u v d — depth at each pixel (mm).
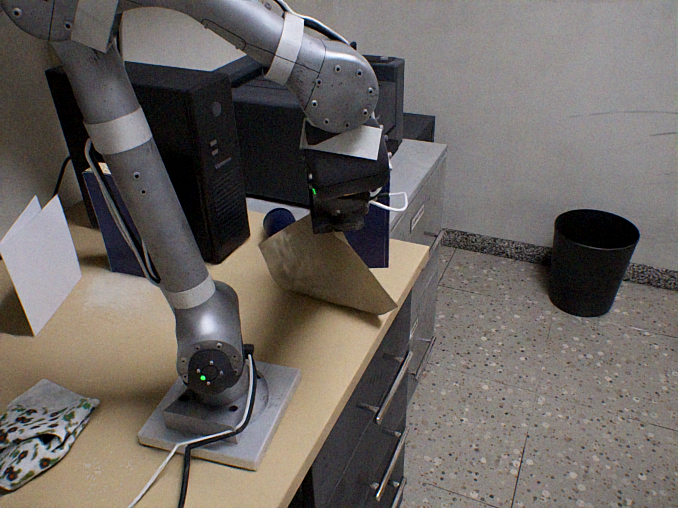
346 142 511
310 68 465
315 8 1938
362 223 691
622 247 1956
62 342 801
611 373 1735
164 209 519
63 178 1132
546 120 1955
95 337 808
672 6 1652
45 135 1075
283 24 464
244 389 653
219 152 881
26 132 1038
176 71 878
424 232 1356
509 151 2061
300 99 477
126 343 795
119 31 509
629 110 1835
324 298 848
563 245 1866
